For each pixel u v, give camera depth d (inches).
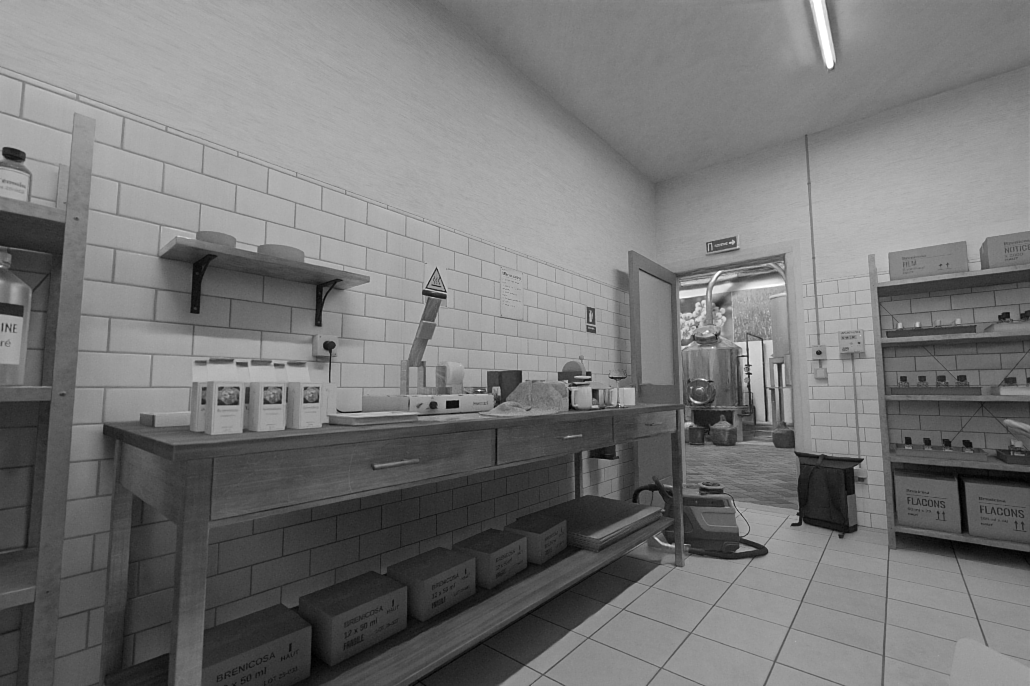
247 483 33.77
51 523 35.91
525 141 110.65
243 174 61.25
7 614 43.04
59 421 36.58
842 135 133.81
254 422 38.76
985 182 113.55
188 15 57.37
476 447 52.20
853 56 106.65
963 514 107.74
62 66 48.17
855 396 127.48
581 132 131.84
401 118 82.16
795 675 60.46
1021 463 96.62
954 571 94.25
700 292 395.51
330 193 70.74
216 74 59.42
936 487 104.21
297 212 66.60
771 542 112.55
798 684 58.62
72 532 46.72
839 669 61.70
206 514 31.55
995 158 112.64
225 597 56.79
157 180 53.94
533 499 104.97
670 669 61.88
